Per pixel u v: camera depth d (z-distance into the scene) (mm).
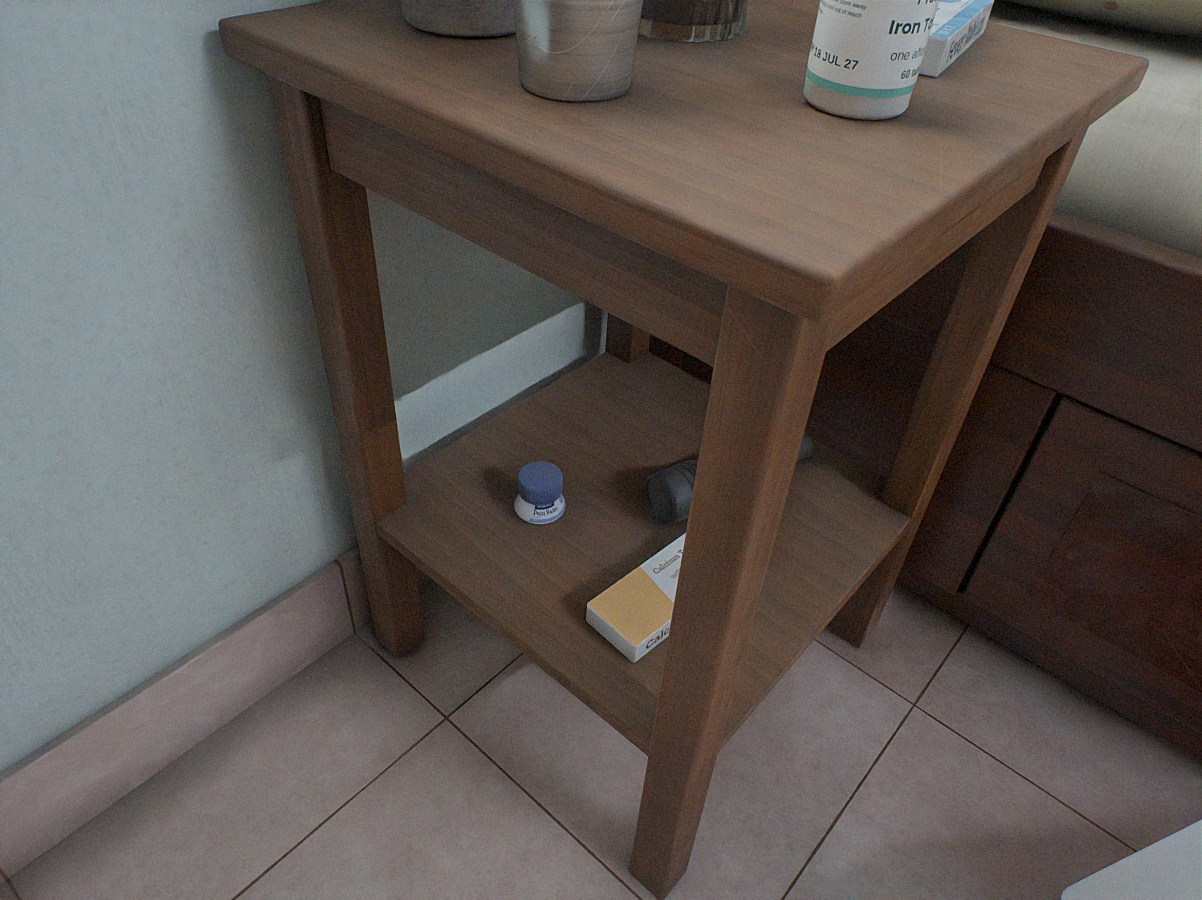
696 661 462
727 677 478
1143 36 673
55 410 507
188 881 639
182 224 513
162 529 604
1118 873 526
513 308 788
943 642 851
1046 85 453
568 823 689
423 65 418
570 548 669
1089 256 610
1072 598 748
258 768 709
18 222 446
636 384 842
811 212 315
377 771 713
